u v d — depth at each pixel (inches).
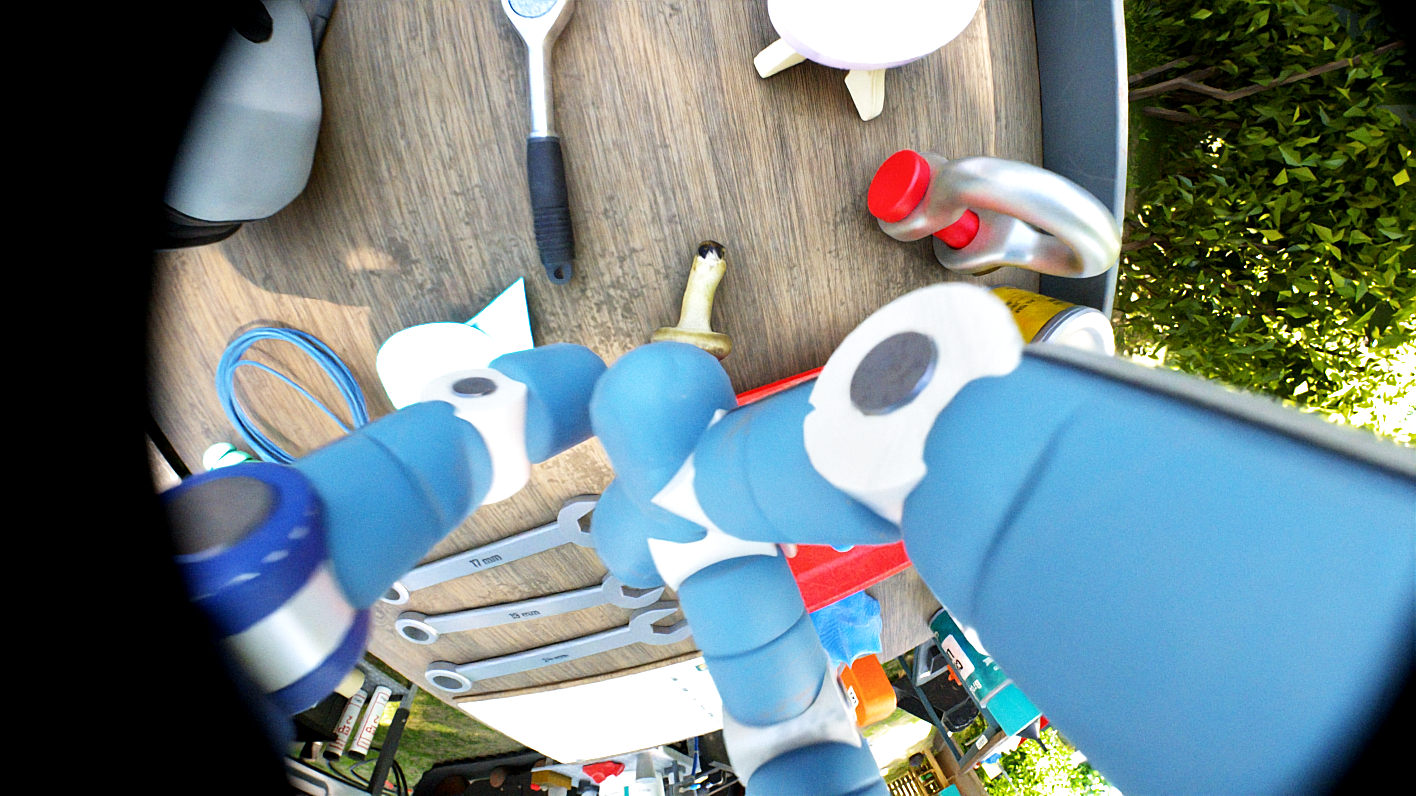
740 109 5.91
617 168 5.57
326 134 3.22
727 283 7.05
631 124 5.37
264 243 3.16
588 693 9.82
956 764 181.51
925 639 17.47
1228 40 31.19
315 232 3.64
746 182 6.46
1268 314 33.31
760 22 5.38
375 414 5.06
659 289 6.61
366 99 3.36
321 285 3.95
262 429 3.88
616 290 6.32
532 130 4.45
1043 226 4.24
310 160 2.93
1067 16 6.16
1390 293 22.99
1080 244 4.21
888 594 13.69
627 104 5.22
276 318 3.62
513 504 6.89
